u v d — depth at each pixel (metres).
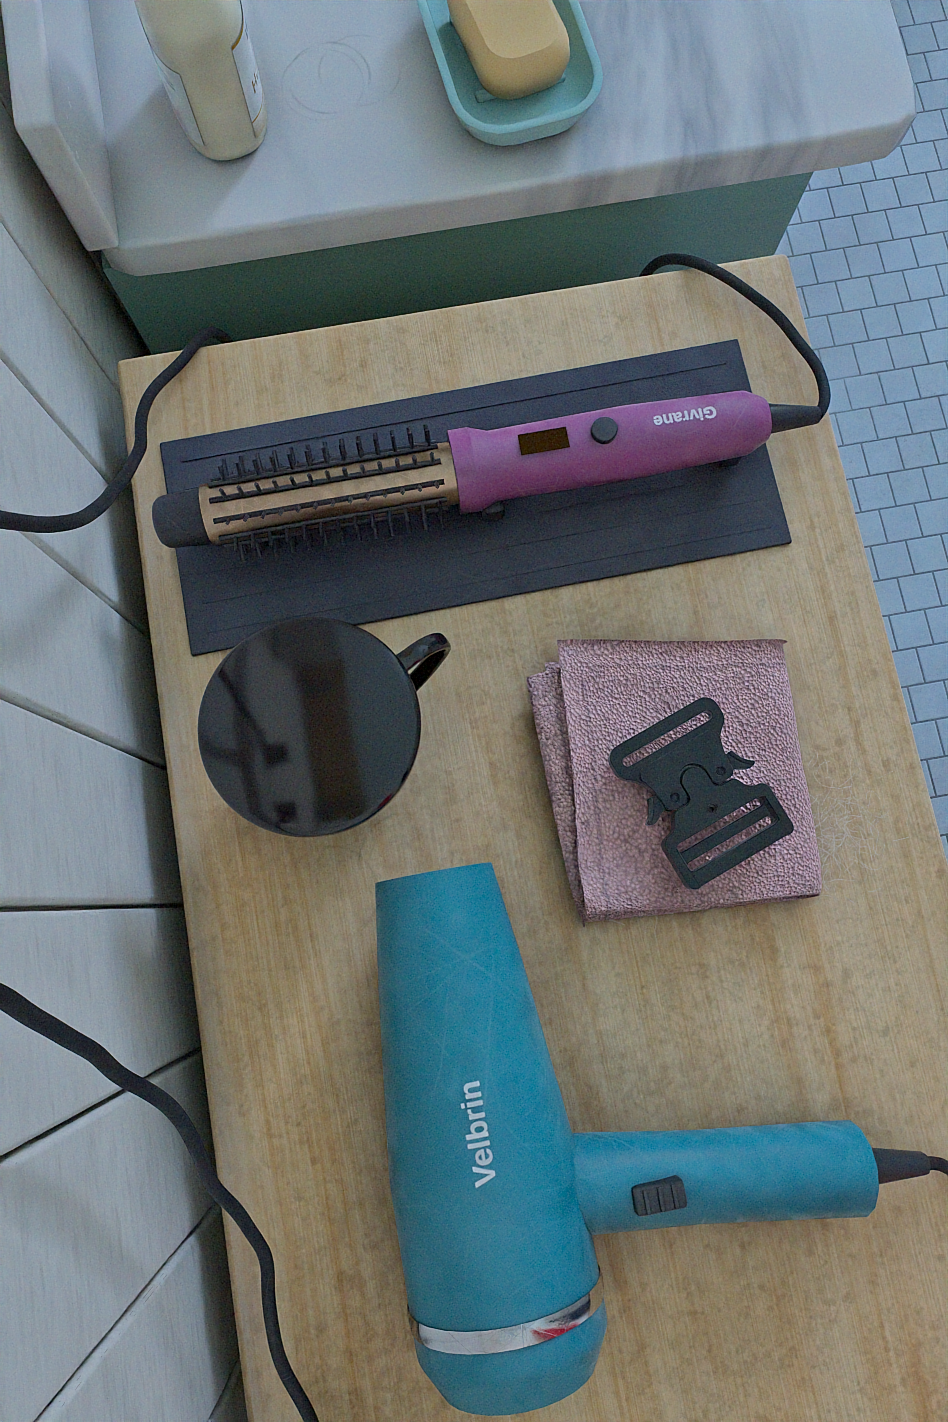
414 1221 0.397
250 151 0.546
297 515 0.483
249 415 0.534
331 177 0.549
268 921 0.485
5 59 0.500
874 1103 0.470
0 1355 0.287
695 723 0.486
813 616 0.514
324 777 0.413
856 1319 0.453
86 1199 0.363
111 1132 0.397
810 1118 0.469
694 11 0.569
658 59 0.563
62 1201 0.343
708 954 0.483
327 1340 0.451
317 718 0.417
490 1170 0.388
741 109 0.557
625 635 0.512
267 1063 0.473
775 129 0.555
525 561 0.516
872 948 0.483
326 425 0.530
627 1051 0.474
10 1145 0.315
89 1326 0.347
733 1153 0.424
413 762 0.418
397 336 0.542
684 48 0.564
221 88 0.500
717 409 0.483
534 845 0.492
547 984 0.480
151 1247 0.418
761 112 0.557
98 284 0.604
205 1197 0.502
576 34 0.545
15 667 0.382
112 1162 0.392
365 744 0.416
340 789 0.413
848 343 1.461
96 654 0.480
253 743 0.416
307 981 0.480
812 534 0.522
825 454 0.530
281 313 0.642
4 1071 0.319
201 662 0.509
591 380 0.535
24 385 0.453
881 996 0.479
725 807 0.462
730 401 0.485
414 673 0.480
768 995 0.479
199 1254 0.477
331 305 0.643
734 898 0.472
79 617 0.465
